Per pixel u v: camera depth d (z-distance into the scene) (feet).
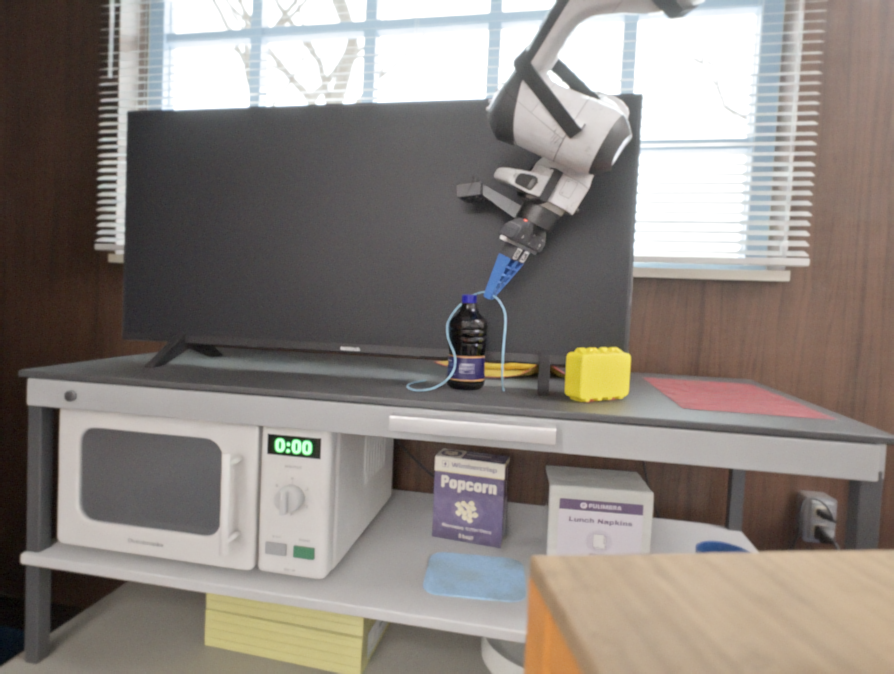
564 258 2.926
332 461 2.702
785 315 3.680
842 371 3.624
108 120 4.664
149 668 2.992
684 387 3.125
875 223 3.558
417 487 4.228
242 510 2.756
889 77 3.515
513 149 2.960
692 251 3.687
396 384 2.869
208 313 3.356
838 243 3.604
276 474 2.713
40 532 2.961
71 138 4.742
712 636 0.895
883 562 1.183
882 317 3.567
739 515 3.580
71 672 2.939
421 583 2.791
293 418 2.582
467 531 3.269
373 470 3.364
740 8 4.015
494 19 4.351
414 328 3.102
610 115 2.165
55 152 4.779
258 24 4.751
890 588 1.072
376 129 3.108
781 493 3.721
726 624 0.930
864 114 3.550
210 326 3.356
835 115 3.583
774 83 3.581
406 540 3.273
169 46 4.991
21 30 4.808
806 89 3.611
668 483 3.863
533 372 3.331
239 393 2.638
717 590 1.040
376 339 3.149
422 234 3.075
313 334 3.224
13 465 4.975
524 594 2.708
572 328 2.930
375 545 3.193
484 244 3.008
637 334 3.872
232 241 3.308
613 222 2.871
